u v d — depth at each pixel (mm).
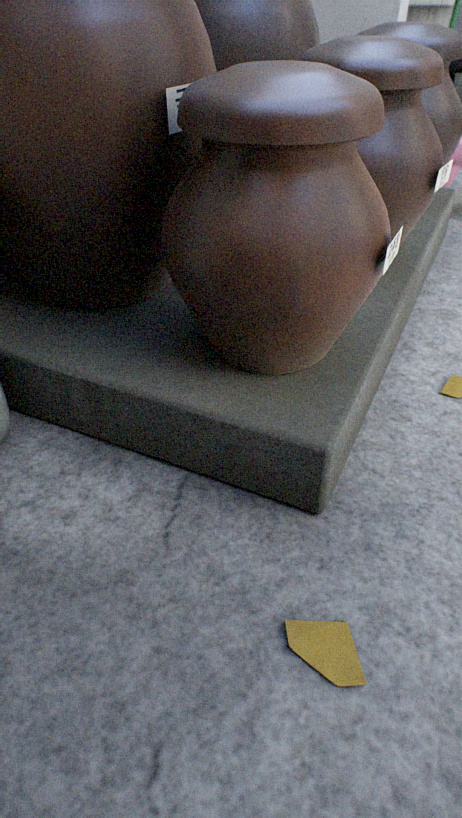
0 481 736
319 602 592
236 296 590
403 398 875
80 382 736
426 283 1200
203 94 537
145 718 500
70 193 675
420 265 1006
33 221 713
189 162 733
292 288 574
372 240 594
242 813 443
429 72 766
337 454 653
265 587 607
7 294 910
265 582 612
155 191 720
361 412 762
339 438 636
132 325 827
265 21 984
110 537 662
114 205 704
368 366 740
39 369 759
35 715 503
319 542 654
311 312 603
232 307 604
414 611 583
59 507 700
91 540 659
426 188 843
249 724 496
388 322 831
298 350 670
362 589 604
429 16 1989
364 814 442
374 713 503
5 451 783
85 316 849
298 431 632
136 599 596
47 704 511
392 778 462
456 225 1475
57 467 757
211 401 678
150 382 710
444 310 1103
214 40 983
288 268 563
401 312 901
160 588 606
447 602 591
